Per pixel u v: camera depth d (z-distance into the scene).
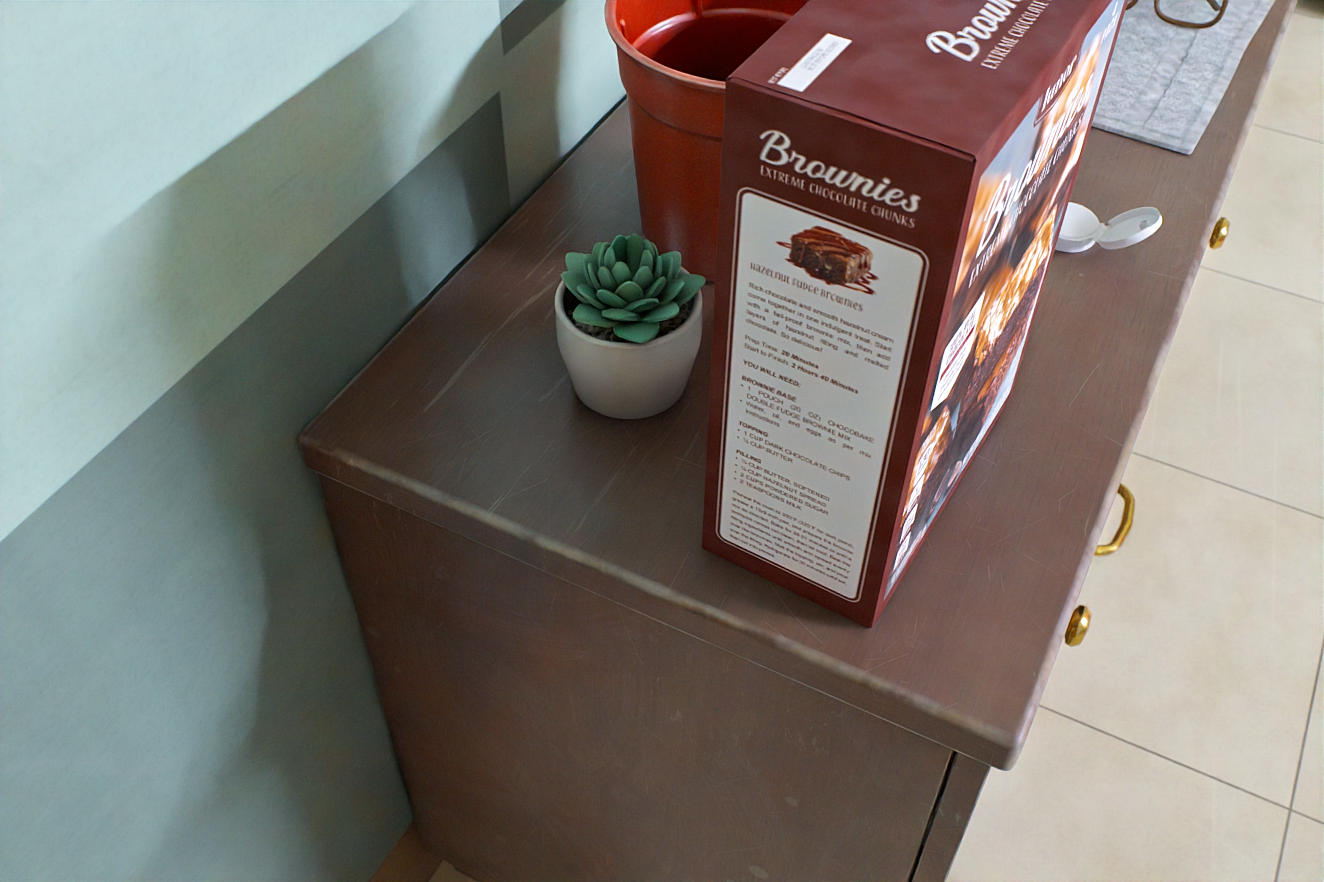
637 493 0.711
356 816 1.008
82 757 0.677
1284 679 1.355
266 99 0.628
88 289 0.567
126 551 0.651
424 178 0.778
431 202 0.795
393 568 0.812
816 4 0.516
